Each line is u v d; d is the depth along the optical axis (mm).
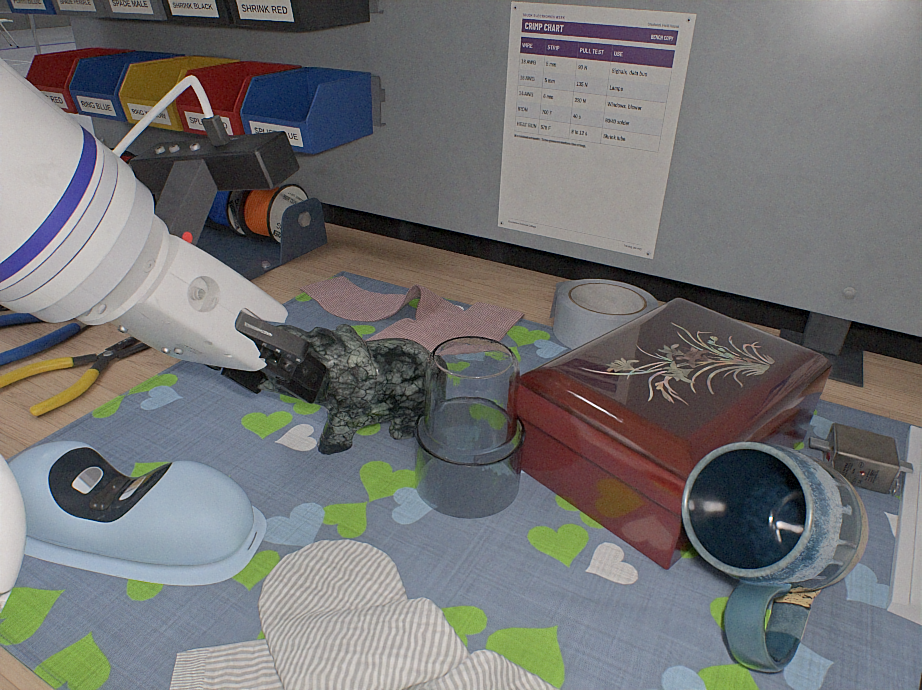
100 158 321
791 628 394
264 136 401
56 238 301
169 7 768
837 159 627
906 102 579
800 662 387
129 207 330
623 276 951
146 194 353
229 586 424
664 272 761
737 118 654
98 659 373
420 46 784
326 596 415
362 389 517
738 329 559
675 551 440
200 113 814
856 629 407
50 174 291
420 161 854
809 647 396
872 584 439
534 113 751
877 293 660
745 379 489
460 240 1123
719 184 690
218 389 620
